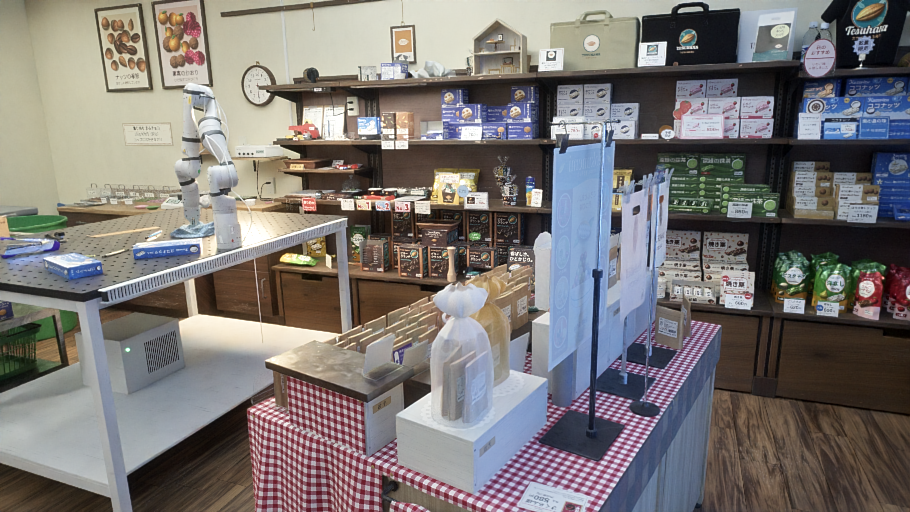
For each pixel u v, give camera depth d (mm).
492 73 3276
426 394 1380
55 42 4780
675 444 1635
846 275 2756
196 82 4325
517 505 1080
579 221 1186
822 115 2679
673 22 2797
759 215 2851
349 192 3839
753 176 3102
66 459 2097
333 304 3819
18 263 2165
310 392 1311
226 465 2447
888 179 2745
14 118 4798
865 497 2167
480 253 3417
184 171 2488
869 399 2779
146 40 4423
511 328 1676
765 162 3066
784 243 3118
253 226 2844
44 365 3095
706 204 2949
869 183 2804
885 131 2585
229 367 2861
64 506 2203
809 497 2173
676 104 3042
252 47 4095
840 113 2652
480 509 1083
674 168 3164
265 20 4008
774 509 2111
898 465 2359
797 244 3097
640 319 1889
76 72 4768
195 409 2447
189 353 3045
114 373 2592
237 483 2323
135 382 2619
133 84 4554
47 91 4941
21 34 4804
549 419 1387
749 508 2119
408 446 1188
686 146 3189
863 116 2623
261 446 1430
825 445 2510
